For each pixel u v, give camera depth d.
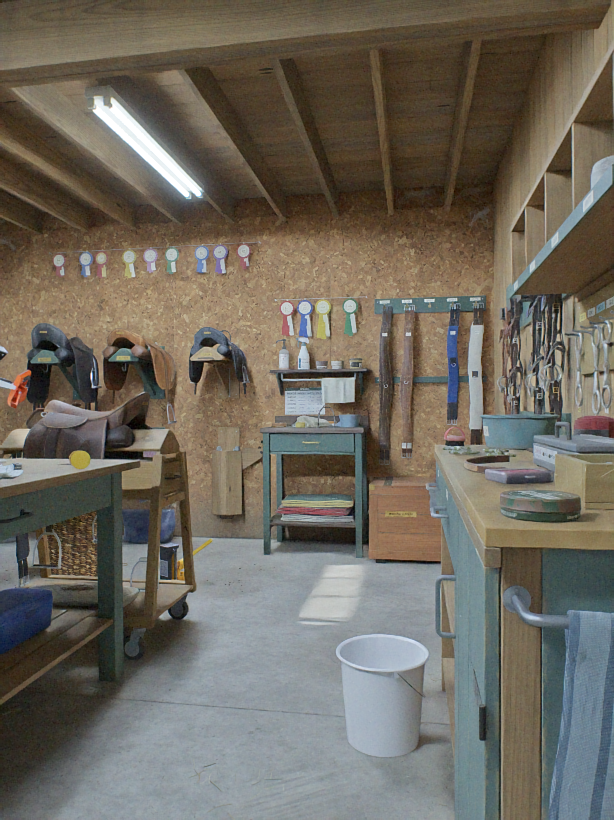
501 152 3.887
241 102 3.233
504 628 0.713
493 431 1.978
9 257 5.060
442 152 3.885
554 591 0.703
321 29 1.944
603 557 0.695
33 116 3.365
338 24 1.935
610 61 1.086
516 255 2.150
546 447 1.296
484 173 4.238
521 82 3.042
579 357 2.049
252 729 1.923
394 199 4.539
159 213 4.843
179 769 1.710
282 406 4.686
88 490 2.099
